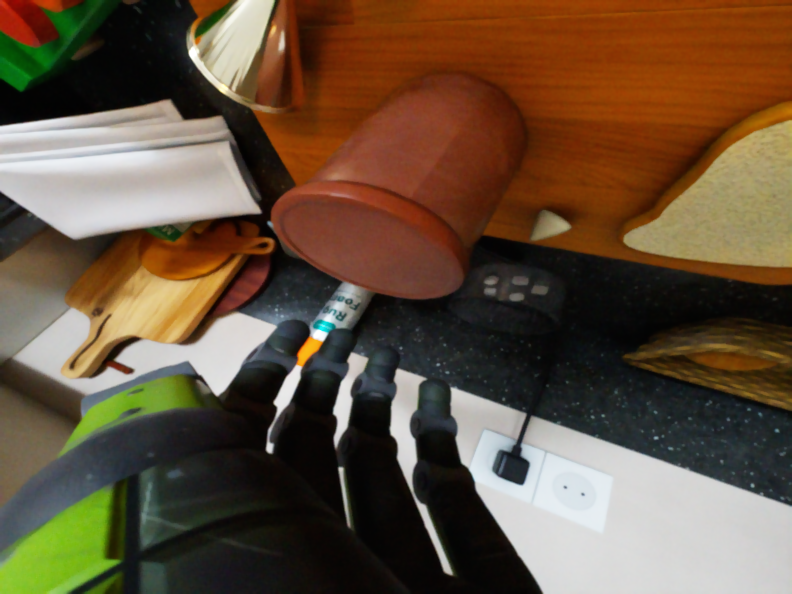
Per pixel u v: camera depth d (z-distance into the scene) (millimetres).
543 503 348
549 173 177
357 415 96
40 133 244
